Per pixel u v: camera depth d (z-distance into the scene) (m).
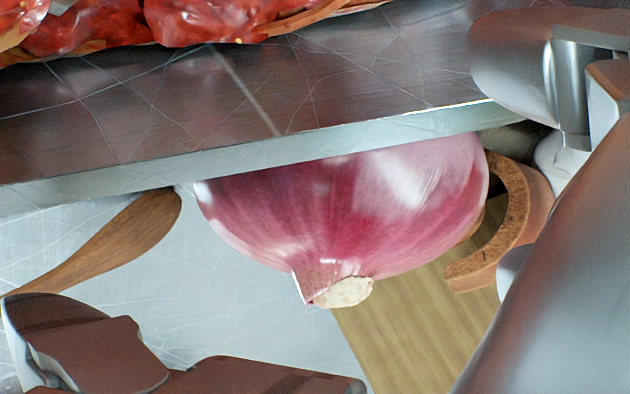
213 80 0.295
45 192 0.282
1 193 0.277
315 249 0.330
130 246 0.386
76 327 0.192
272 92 0.296
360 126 0.297
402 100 0.301
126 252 0.387
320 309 0.499
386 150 0.320
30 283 0.380
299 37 0.304
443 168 0.326
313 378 0.170
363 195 0.320
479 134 0.417
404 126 0.303
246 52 0.300
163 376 0.174
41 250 0.398
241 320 0.487
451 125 0.309
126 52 0.295
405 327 0.441
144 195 0.381
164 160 0.285
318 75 0.300
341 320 0.448
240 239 0.339
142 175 0.288
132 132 0.285
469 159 0.333
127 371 0.177
